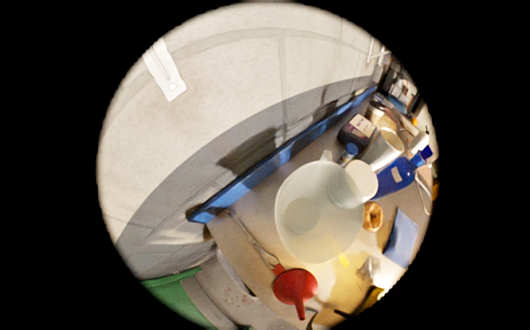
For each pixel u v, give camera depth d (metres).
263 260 0.215
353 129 0.316
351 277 0.158
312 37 0.097
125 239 0.095
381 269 0.137
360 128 0.316
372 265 0.156
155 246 0.194
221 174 0.217
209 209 0.240
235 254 0.234
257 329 0.403
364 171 0.201
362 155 0.325
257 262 0.221
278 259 0.215
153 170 0.108
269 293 0.174
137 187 0.096
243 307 0.604
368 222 0.203
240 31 0.060
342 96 0.320
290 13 0.051
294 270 0.192
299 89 0.183
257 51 0.091
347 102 0.376
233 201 0.295
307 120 0.286
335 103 0.323
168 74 0.055
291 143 0.287
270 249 0.235
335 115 0.352
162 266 0.315
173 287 0.441
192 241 0.343
